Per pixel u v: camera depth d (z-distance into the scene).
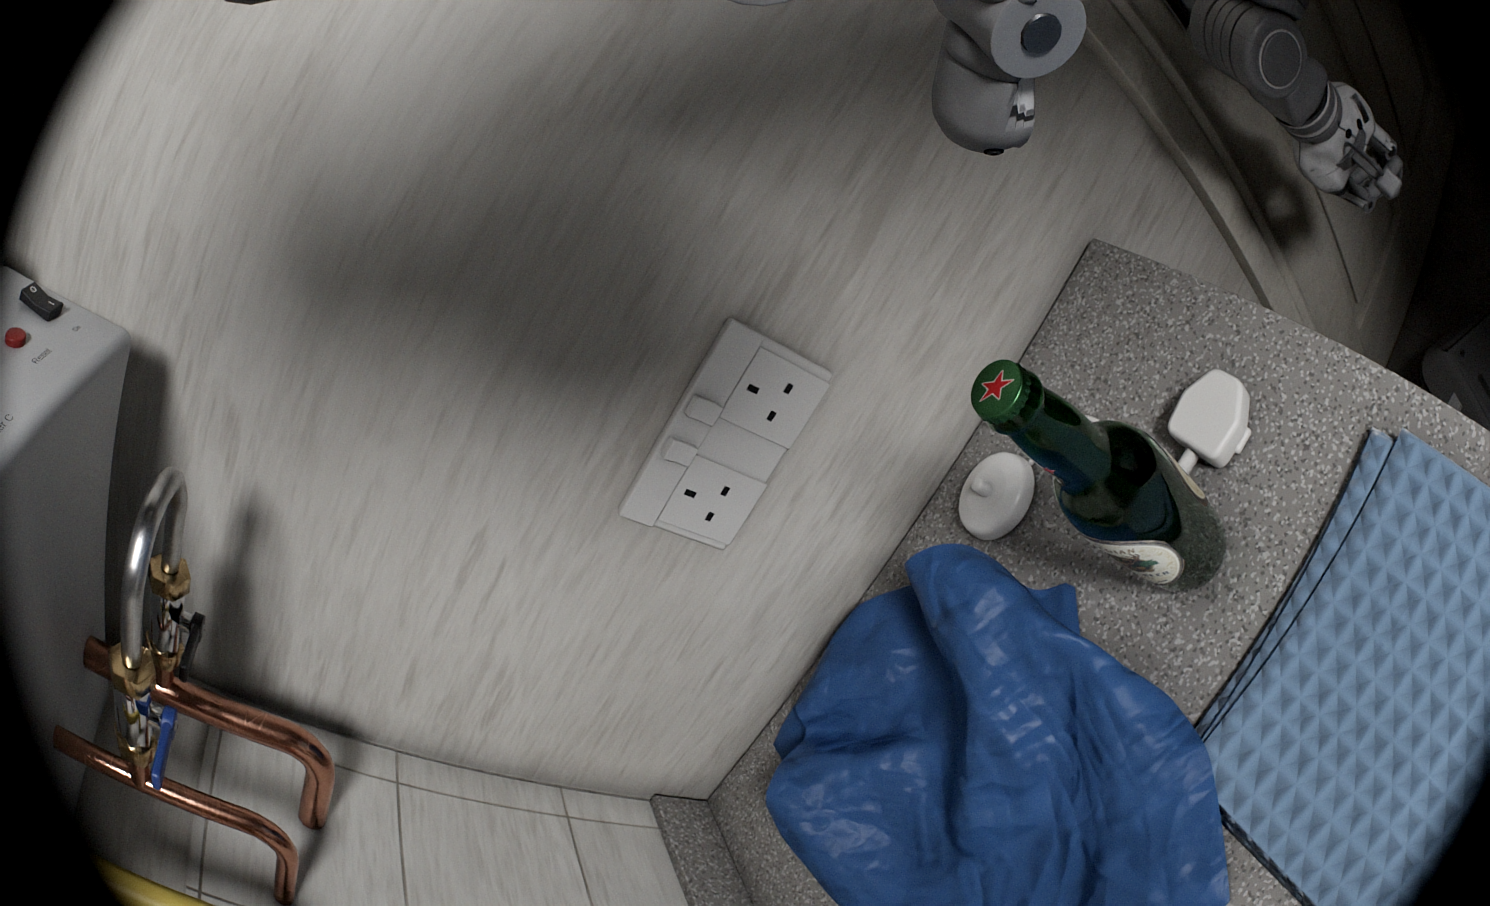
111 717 0.303
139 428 0.316
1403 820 0.191
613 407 0.442
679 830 0.579
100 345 0.222
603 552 0.486
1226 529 0.354
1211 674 0.330
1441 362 0.660
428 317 0.374
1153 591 0.382
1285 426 0.339
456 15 0.303
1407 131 0.691
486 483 0.432
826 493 0.533
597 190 0.380
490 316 0.388
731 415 0.465
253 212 0.304
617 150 0.373
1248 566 0.335
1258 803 0.268
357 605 0.431
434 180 0.342
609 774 0.589
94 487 0.244
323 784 0.353
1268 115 0.543
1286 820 0.249
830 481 0.530
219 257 0.304
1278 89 0.311
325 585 0.415
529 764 0.551
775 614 0.569
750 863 0.560
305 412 0.365
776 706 0.622
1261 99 0.355
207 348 0.322
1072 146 0.478
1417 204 0.773
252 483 0.367
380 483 0.403
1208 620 0.344
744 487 0.493
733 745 0.627
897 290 0.479
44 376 0.176
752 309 0.448
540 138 0.354
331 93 0.295
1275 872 0.243
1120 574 0.405
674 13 0.347
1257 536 0.336
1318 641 0.275
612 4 0.332
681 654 0.553
